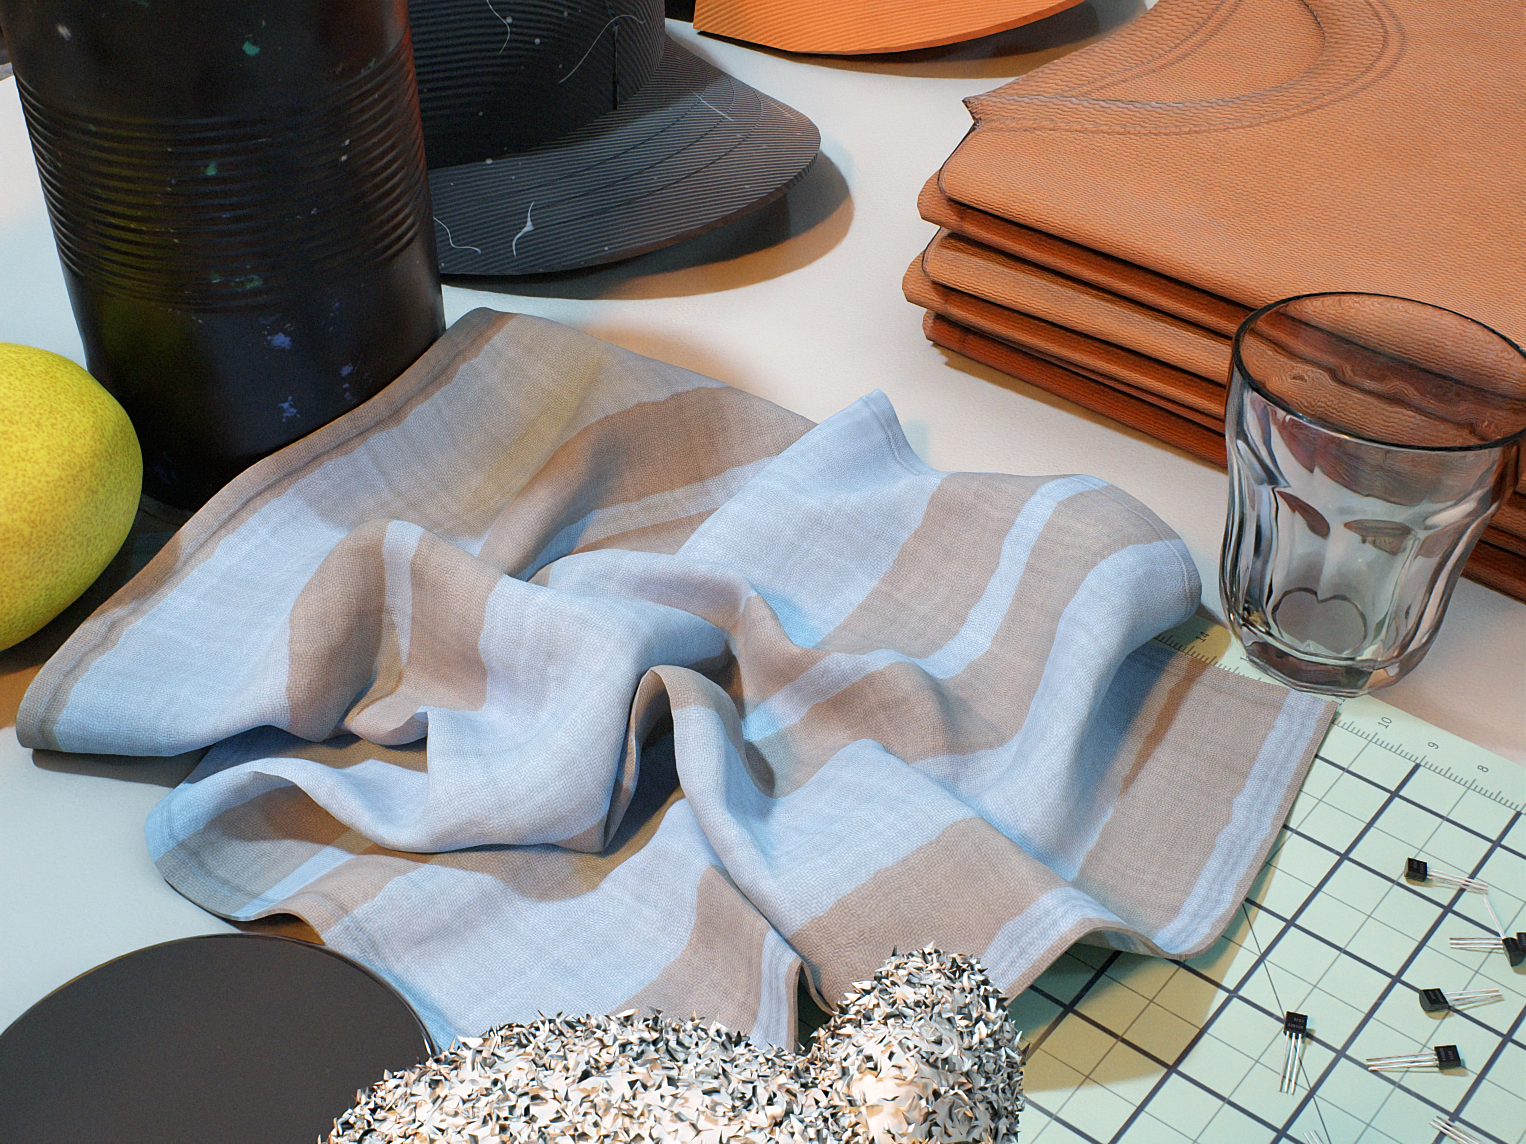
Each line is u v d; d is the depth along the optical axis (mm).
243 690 511
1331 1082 448
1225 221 607
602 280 692
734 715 498
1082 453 620
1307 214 611
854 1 799
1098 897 485
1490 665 550
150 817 501
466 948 474
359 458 586
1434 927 480
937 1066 230
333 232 545
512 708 503
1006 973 437
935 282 635
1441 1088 447
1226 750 521
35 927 486
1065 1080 449
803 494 566
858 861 452
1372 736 527
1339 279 576
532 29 674
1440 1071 450
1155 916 479
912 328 670
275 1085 432
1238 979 469
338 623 509
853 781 484
